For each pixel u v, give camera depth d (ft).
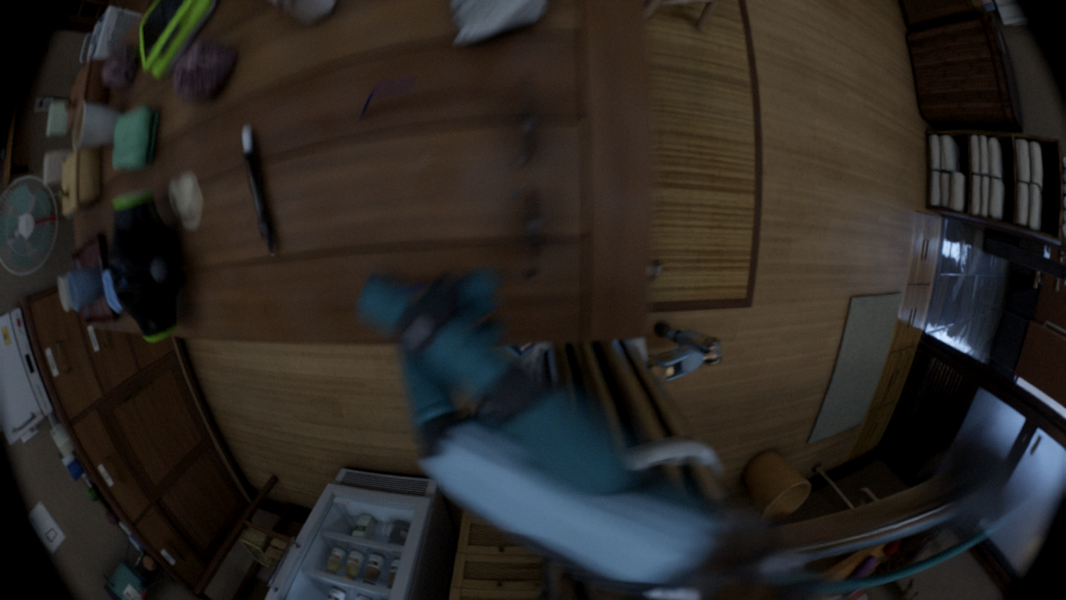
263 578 2.779
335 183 0.746
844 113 2.771
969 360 2.579
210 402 3.704
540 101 0.716
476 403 2.954
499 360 0.274
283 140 0.698
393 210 0.776
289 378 3.563
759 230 3.217
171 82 0.555
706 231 3.211
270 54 0.608
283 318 0.847
